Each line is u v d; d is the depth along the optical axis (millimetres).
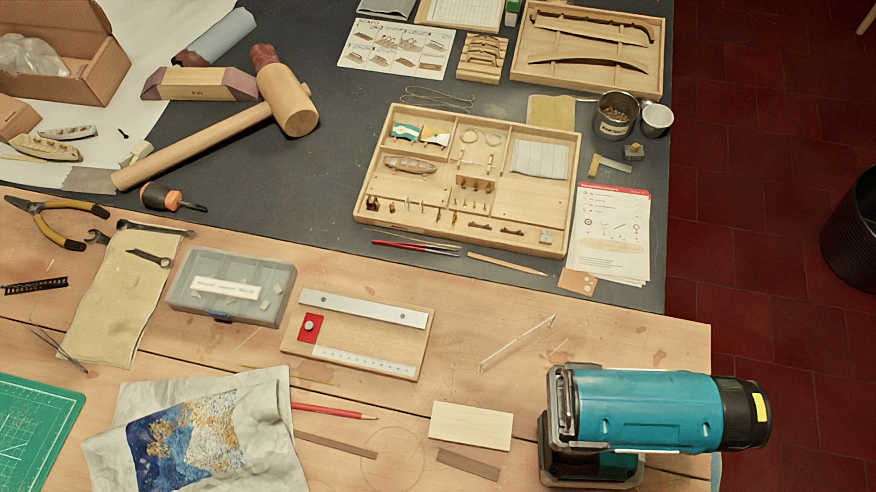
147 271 722
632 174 811
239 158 838
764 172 1728
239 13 957
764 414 396
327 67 927
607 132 827
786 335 1473
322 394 646
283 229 777
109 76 887
